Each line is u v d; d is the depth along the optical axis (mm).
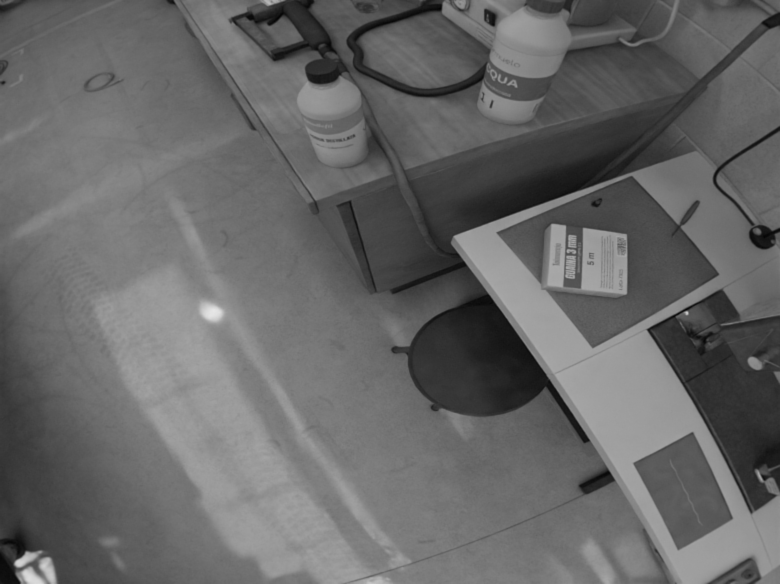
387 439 1320
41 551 1186
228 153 1594
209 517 1250
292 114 589
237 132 1620
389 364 1381
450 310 901
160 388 1366
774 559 519
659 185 706
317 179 558
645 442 595
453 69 610
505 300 656
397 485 1280
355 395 1357
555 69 451
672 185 706
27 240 1522
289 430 1330
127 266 1480
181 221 1521
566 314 648
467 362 858
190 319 1426
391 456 1305
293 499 1270
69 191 1575
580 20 564
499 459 1296
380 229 761
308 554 1217
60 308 1443
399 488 1278
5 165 1635
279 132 580
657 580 1148
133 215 1534
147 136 1633
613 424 604
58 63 1822
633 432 600
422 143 571
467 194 753
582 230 645
